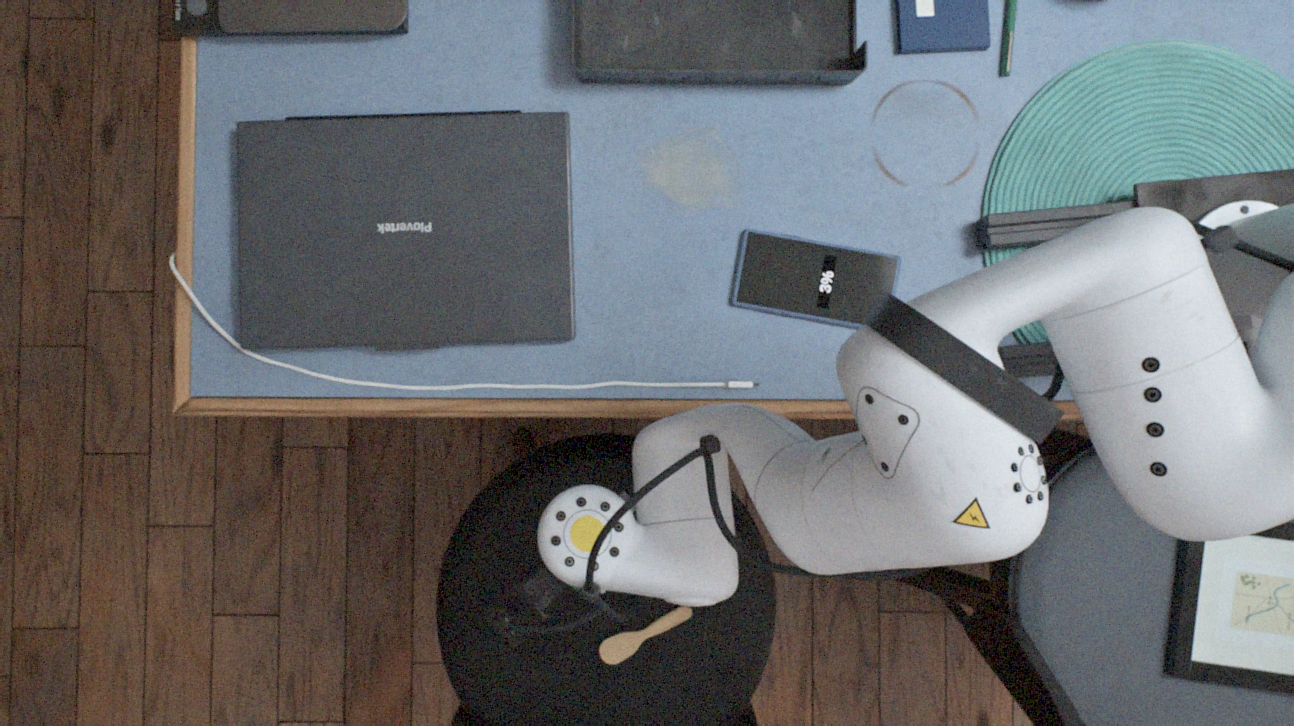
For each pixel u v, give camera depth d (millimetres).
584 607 1141
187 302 894
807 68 898
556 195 874
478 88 901
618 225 896
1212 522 471
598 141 899
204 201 896
